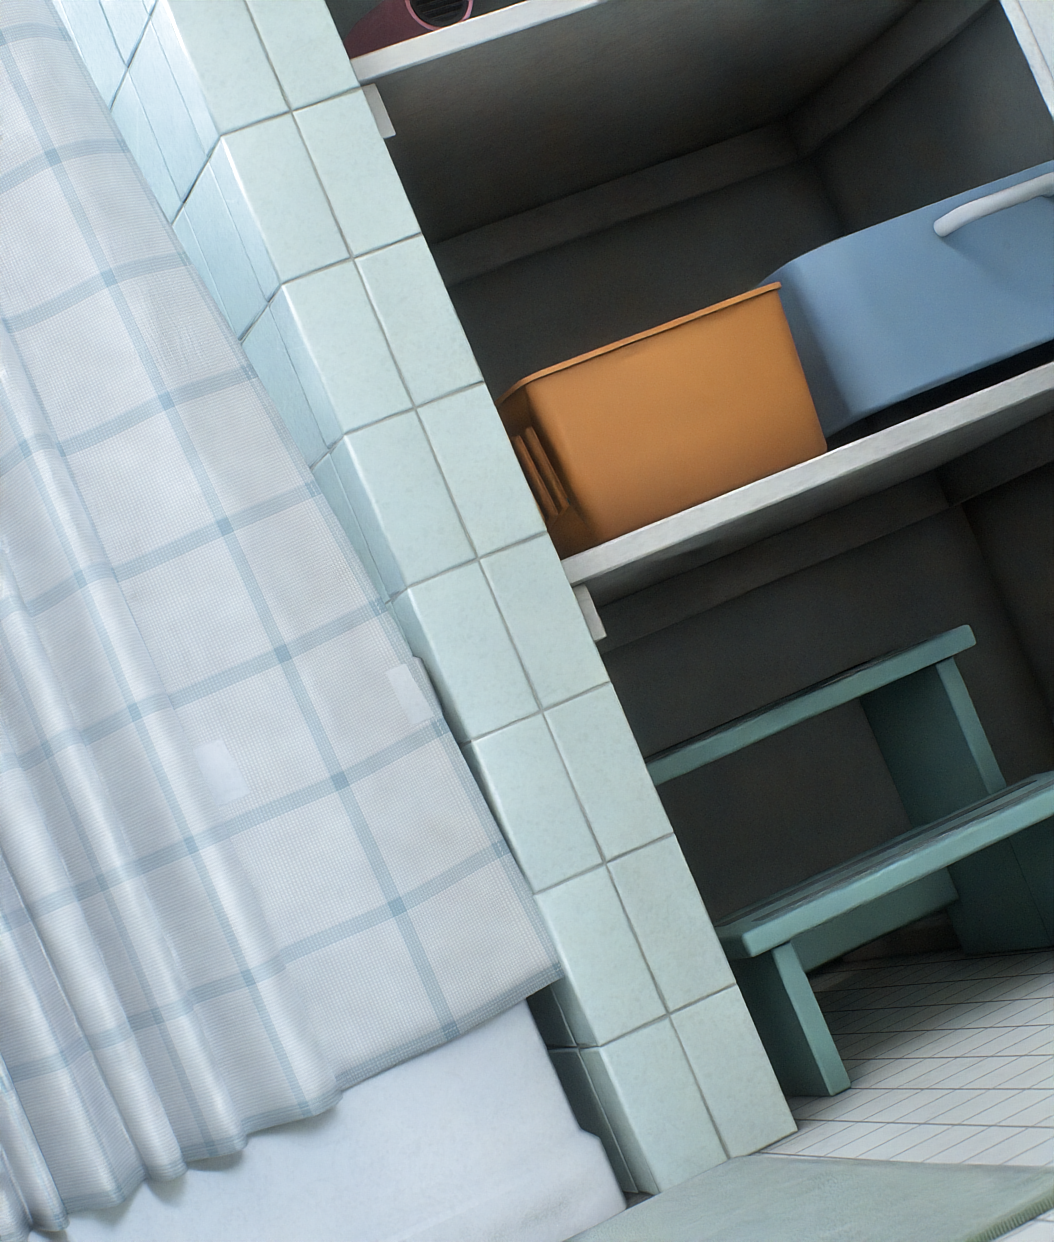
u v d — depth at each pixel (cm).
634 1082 191.3
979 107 257.1
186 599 187.1
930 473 285.9
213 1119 177.6
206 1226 184.8
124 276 187.7
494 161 247.9
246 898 180.4
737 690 279.5
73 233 187.1
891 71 264.0
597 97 239.0
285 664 186.6
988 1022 205.2
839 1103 198.4
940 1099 183.9
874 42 264.8
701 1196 181.9
